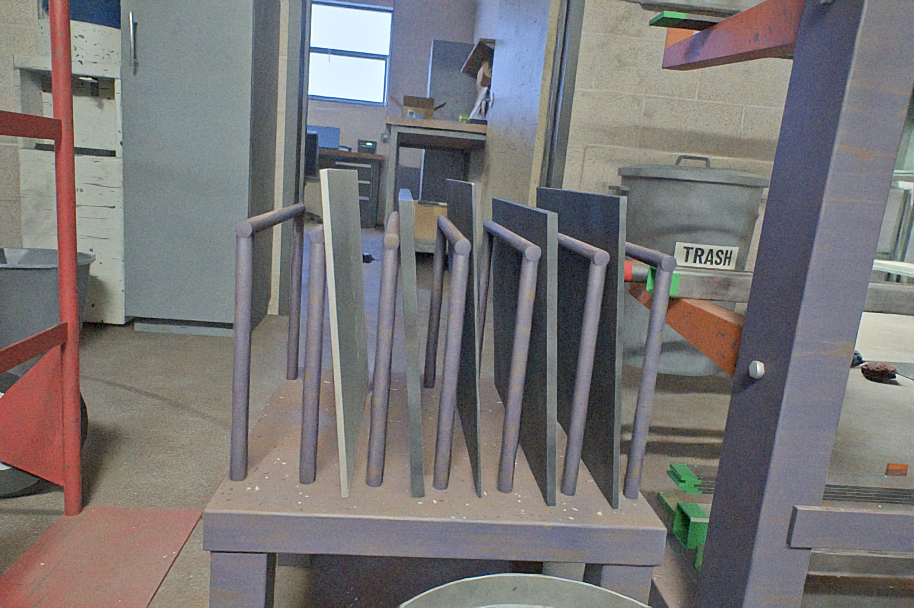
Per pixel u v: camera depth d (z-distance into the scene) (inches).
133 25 73.76
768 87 99.02
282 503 22.70
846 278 22.88
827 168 22.16
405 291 22.30
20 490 42.08
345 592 36.41
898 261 187.80
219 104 77.54
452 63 231.72
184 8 75.18
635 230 86.64
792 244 23.76
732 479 26.64
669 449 61.09
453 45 230.54
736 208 81.94
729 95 98.77
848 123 21.77
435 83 232.62
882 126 21.89
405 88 269.31
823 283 22.85
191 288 81.62
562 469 27.45
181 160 78.47
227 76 76.99
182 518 41.93
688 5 93.78
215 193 79.55
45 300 67.83
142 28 75.25
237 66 76.86
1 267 65.23
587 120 97.78
